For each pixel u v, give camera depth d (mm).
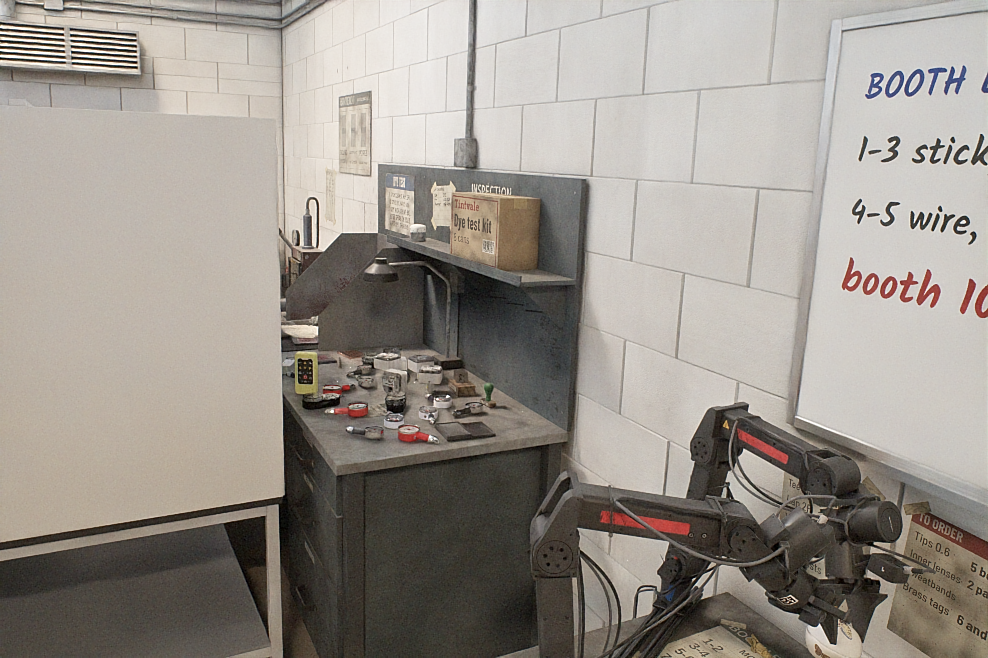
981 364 1168
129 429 1977
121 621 2372
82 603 2456
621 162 1971
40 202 1782
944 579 1250
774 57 1506
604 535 2146
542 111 2304
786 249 1510
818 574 1482
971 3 1140
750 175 1581
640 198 1911
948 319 1211
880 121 1296
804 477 1255
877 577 1368
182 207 1931
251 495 2166
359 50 3837
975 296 1170
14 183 1750
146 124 1855
